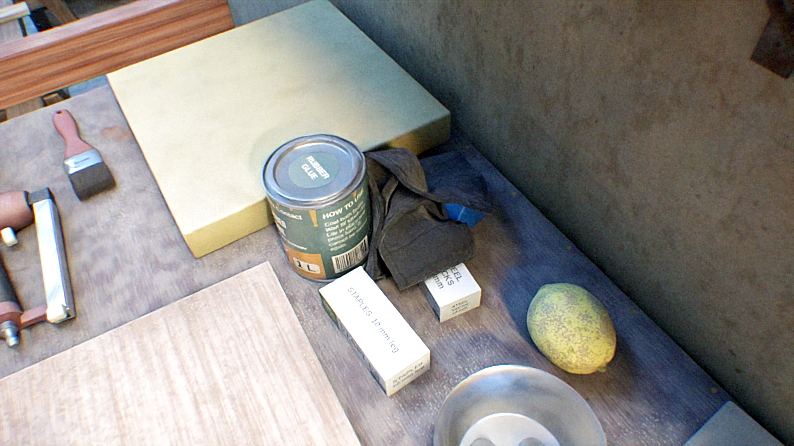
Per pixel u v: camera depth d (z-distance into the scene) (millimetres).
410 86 805
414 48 852
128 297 667
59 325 648
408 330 576
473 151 786
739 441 523
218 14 1239
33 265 706
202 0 1202
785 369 496
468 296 606
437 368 588
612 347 537
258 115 785
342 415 547
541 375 515
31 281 690
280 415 551
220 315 626
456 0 700
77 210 761
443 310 605
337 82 821
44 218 709
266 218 711
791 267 448
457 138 805
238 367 586
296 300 651
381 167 659
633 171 556
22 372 597
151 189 777
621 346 591
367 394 575
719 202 482
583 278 646
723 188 472
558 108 616
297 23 927
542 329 549
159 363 594
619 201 593
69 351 609
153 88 839
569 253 669
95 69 1183
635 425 540
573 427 509
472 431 543
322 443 532
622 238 614
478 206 637
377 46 873
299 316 637
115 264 699
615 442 531
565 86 591
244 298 639
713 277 524
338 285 615
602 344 531
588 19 524
